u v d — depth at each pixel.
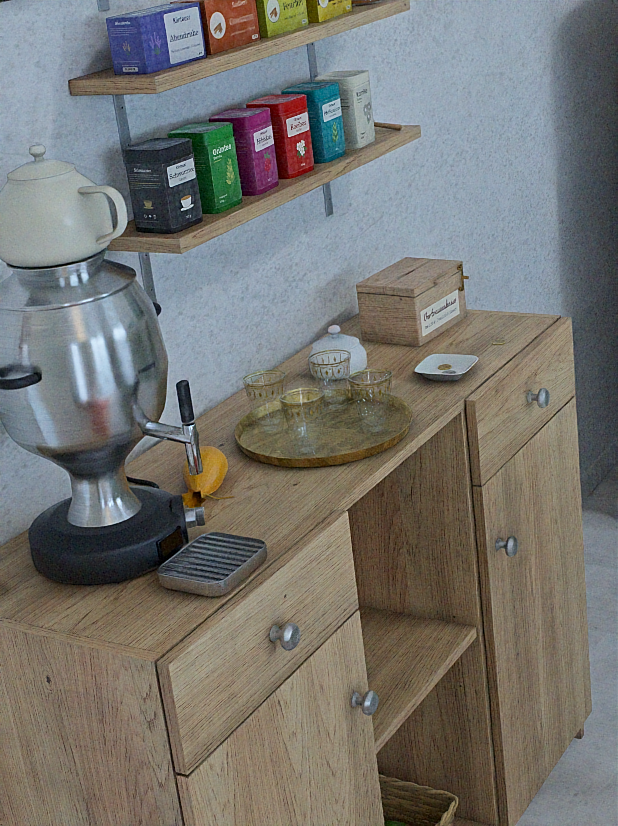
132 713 1.647
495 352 2.404
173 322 2.230
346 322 2.649
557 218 3.534
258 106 2.231
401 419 2.162
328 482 1.991
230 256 2.346
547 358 2.455
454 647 2.313
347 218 2.658
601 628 3.228
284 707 1.811
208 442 2.180
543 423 2.467
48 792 1.786
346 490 1.959
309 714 1.867
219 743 1.691
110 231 1.696
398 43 2.762
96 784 1.730
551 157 3.465
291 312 2.522
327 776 1.924
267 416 2.238
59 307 1.649
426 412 2.190
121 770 1.696
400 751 2.559
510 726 2.467
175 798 1.664
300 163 2.263
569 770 2.761
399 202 2.826
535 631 2.526
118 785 1.709
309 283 2.564
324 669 1.890
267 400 2.318
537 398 2.378
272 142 2.192
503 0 3.150
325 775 1.919
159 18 1.934
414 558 2.381
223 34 2.059
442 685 2.452
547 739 2.628
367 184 2.710
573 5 3.495
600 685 3.018
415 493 2.331
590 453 3.892
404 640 2.352
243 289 2.387
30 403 1.676
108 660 1.634
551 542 2.552
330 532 1.869
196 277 2.271
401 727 2.536
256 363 2.441
